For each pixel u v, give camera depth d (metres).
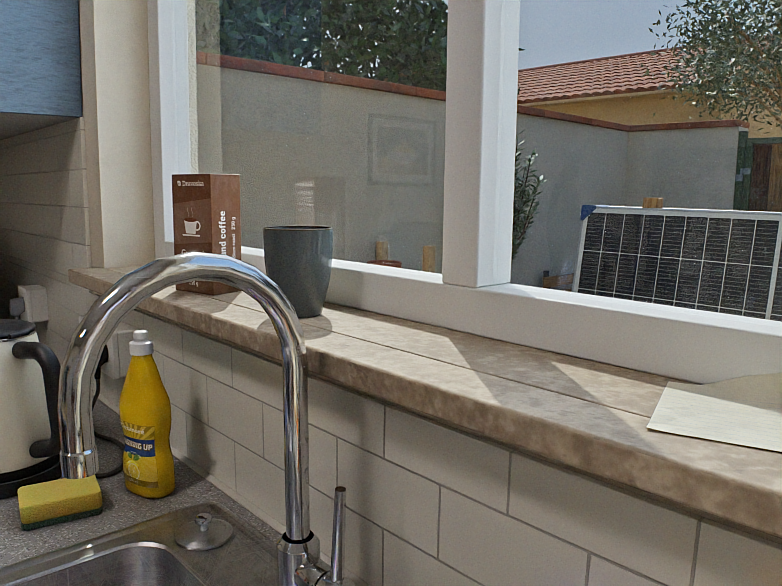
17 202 1.633
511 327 0.626
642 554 0.427
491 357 0.574
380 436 0.621
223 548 0.719
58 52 1.158
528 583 0.502
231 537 0.742
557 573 0.480
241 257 1.001
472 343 0.627
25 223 1.587
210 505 0.816
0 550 0.701
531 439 0.424
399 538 0.615
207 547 0.713
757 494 0.320
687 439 0.383
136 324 1.072
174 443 1.002
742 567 0.377
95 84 1.141
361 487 0.652
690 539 0.401
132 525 0.760
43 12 1.131
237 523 0.772
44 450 0.835
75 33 1.173
